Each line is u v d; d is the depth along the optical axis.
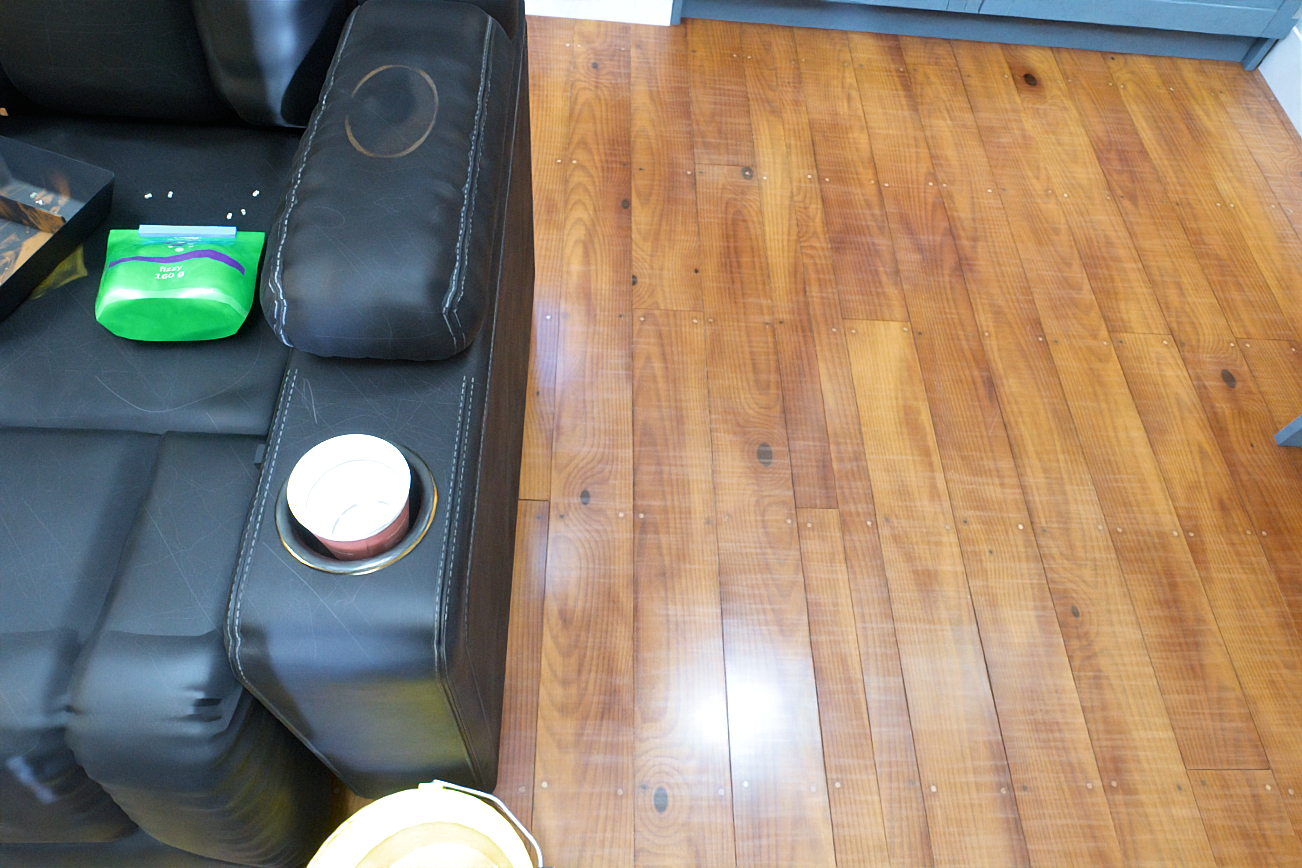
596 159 1.651
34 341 0.816
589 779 1.061
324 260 0.634
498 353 0.878
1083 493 1.351
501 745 1.073
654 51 1.846
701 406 1.370
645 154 1.671
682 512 1.267
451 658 0.617
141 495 0.750
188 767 0.653
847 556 1.255
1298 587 1.297
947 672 1.176
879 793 1.085
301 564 0.613
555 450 1.303
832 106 1.804
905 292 1.542
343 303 0.635
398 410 0.687
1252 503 1.371
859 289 1.536
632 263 1.518
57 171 0.894
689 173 1.654
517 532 1.226
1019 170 1.751
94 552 0.709
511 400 1.077
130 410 0.791
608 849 1.022
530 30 1.844
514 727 1.086
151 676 0.655
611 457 1.306
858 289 1.536
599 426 1.333
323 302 0.635
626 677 1.132
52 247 0.835
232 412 0.806
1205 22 1.894
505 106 0.811
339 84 0.737
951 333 1.501
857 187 1.678
